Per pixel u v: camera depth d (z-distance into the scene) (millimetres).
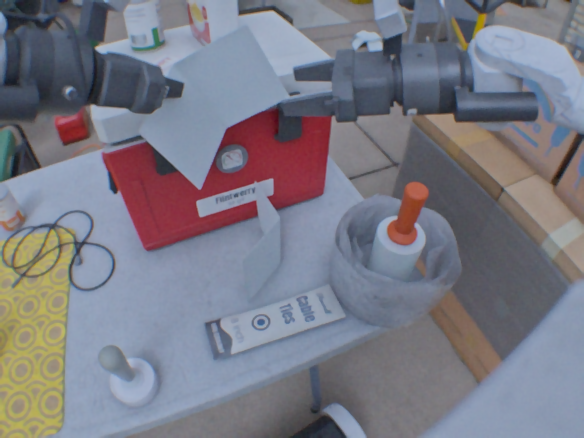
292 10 3785
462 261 1214
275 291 734
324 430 1019
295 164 787
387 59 423
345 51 468
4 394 557
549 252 859
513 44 361
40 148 2207
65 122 2109
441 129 1125
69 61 315
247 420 1222
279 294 730
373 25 3568
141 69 378
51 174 951
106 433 540
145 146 607
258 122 674
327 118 736
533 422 60
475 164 1033
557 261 840
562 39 2578
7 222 788
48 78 303
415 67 400
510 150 1071
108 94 362
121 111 548
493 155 1049
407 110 432
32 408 548
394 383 1314
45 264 753
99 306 698
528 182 975
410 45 414
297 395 1287
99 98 362
